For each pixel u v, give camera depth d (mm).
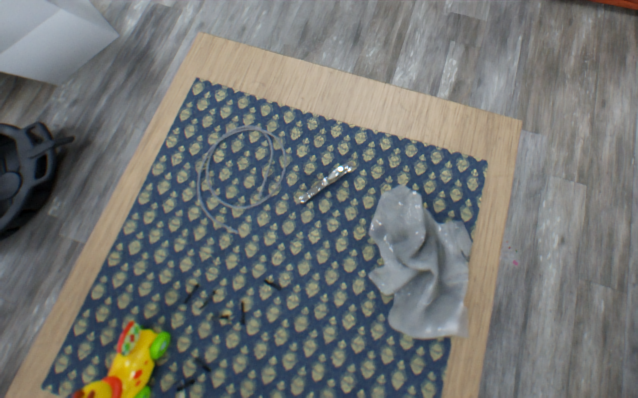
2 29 1455
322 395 783
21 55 1573
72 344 816
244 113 1001
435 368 800
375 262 873
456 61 1835
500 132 985
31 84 1793
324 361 804
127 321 831
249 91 1026
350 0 1960
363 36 1885
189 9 1941
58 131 1711
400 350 811
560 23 1911
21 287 1486
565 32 1892
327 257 877
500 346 1415
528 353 1407
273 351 811
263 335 821
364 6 1947
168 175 944
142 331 798
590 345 1416
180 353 809
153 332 803
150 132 986
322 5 1949
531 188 1621
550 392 1364
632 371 1387
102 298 847
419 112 1005
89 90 1782
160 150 966
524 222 1572
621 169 1649
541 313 1453
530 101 1762
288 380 792
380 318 833
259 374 796
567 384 1373
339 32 1893
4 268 1511
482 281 861
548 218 1577
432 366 801
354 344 815
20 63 1590
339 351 811
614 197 1607
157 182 938
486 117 1000
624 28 1901
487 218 909
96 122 1726
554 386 1371
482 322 832
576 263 1516
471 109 1008
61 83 1795
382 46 1865
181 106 1008
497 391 1366
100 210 1589
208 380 792
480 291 854
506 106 1753
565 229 1562
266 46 1865
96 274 866
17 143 1543
